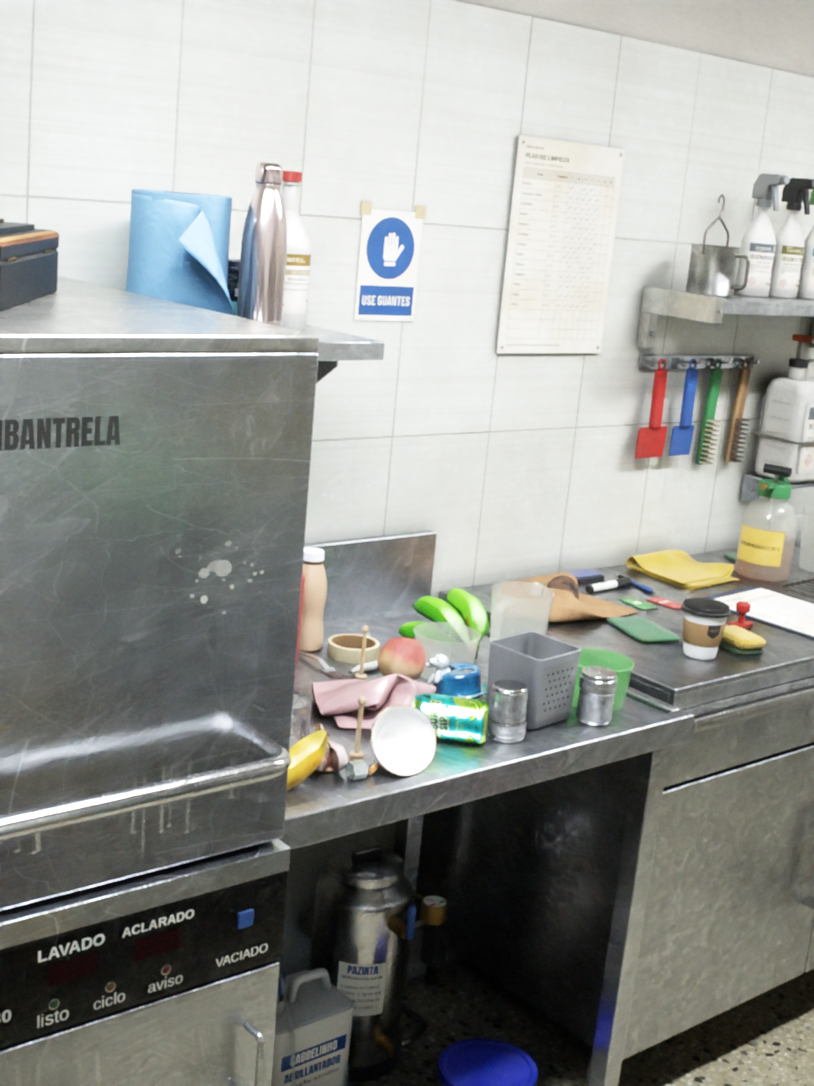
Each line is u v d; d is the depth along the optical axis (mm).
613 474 3103
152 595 1541
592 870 2576
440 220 2618
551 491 2991
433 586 2840
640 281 3005
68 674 1498
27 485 1414
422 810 1953
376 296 2565
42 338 1385
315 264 2466
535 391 2887
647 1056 2844
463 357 2739
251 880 1720
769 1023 3000
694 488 3298
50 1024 1580
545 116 2718
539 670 2162
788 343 3392
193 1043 1724
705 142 3028
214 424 1537
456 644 2350
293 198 2228
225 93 2270
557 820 2636
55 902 1563
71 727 1516
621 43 2798
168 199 2039
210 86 2250
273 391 1575
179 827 1643
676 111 2947
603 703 2226
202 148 2269
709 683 2442
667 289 2968
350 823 1871
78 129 2128
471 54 2567
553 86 2712
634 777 2353
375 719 1978
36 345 1382
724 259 2930
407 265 2592
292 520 1637
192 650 1593
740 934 2726
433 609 2511
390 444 2676
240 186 2332
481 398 2795
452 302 2687
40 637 1466
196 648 1596
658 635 2654
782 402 3298
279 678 1683
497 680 2222
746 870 2680
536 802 2676
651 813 2352
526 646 2298
